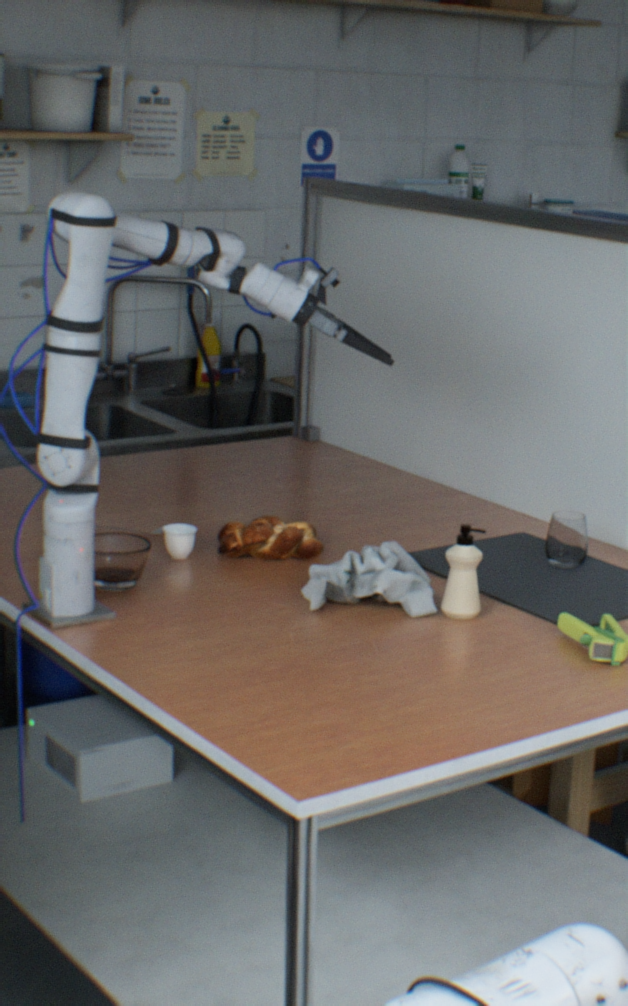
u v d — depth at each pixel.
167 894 3.196
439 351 3.942
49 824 3.456
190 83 4.893
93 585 2.849
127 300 4.877
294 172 5.189
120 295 4.859
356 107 5.297
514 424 3.748
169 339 4.995
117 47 4.714
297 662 2.703
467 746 2.399
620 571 3.322
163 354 4.990
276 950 3.013
